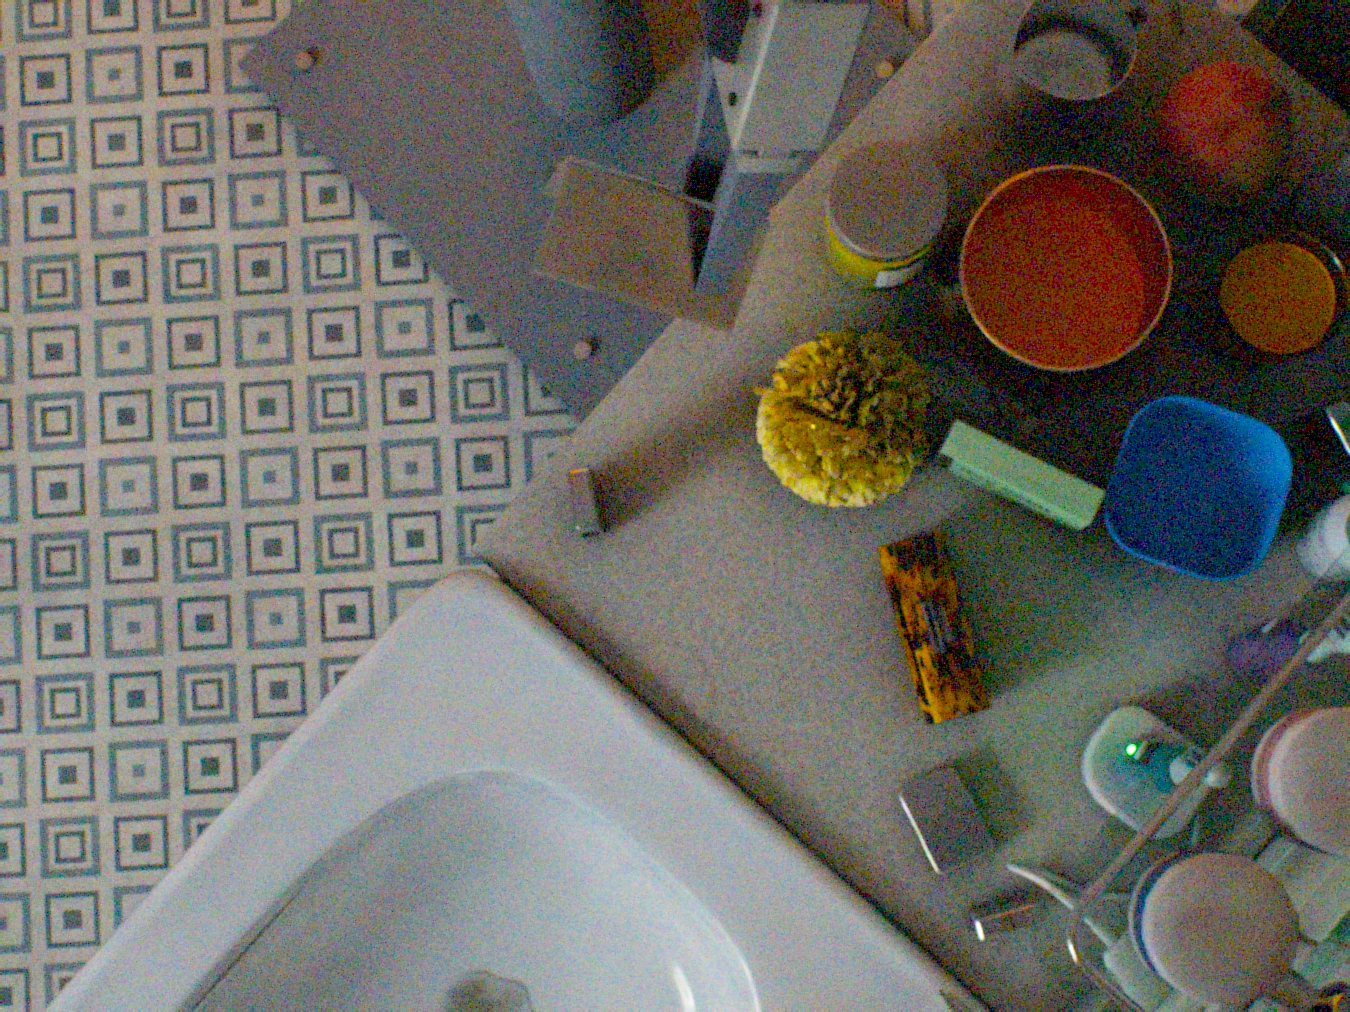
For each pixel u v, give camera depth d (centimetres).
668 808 129.7
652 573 131.7
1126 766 120.9
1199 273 132.1
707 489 132.1
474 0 220.6
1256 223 132.3
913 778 129.7
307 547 216.7
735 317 103.9
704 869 129.3
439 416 217.5
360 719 131.0
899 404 126.7
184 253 220.4
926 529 131.2
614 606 131.6
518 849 142.9
